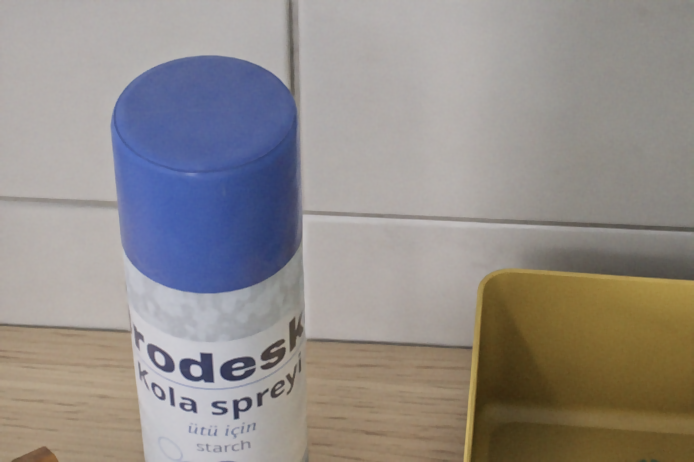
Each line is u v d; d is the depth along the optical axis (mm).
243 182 559
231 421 625
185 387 615
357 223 738
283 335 612
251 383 616
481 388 738
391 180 722
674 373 729
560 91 688
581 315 713
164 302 593
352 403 756
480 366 728
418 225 737
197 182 555
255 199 566
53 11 679
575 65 680
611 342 721
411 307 767
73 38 686
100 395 759
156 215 568
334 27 675
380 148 711
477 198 725
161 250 577
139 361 626
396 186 723
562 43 673
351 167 718
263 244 579
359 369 769
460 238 740
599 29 668
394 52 681
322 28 676
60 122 713
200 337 598
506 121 699
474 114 698
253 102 574
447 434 745
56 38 687
